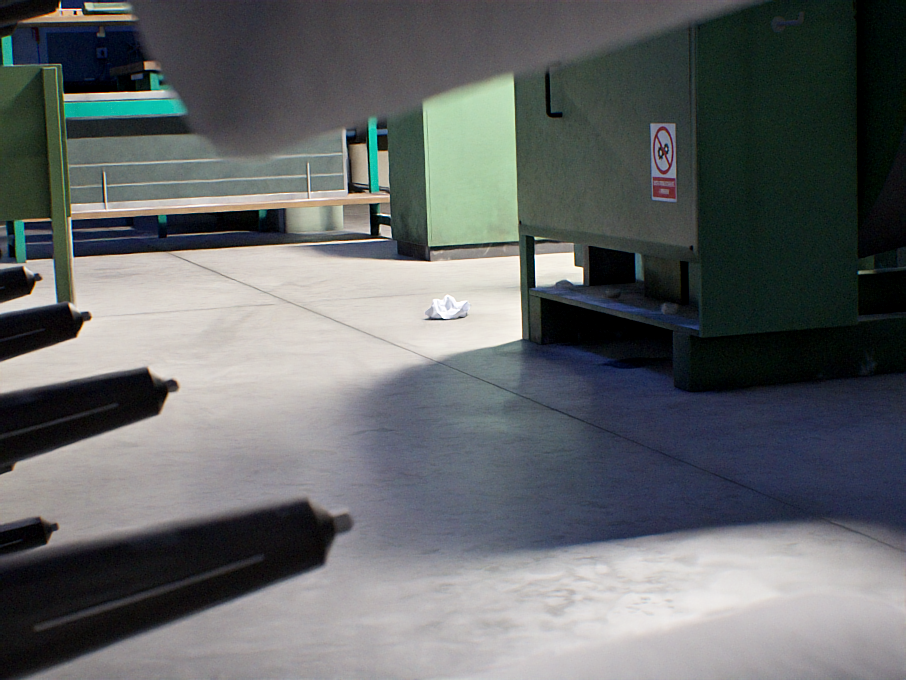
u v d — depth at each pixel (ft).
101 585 2.220
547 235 14.386
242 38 0.796
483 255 22.941
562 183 13.998
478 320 16.508
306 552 2.311
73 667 6.593
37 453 3.512
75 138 25.159
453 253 22.810
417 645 6.708
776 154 11.906
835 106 12.004
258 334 16.073
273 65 0.776
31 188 17.369
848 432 10.528
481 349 14.586
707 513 8.637
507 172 22.879
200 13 0.872
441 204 22.649
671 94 12.032
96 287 20.959
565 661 1.054
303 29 0.751
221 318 17.403
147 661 6.633
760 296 11.991
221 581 2.273
